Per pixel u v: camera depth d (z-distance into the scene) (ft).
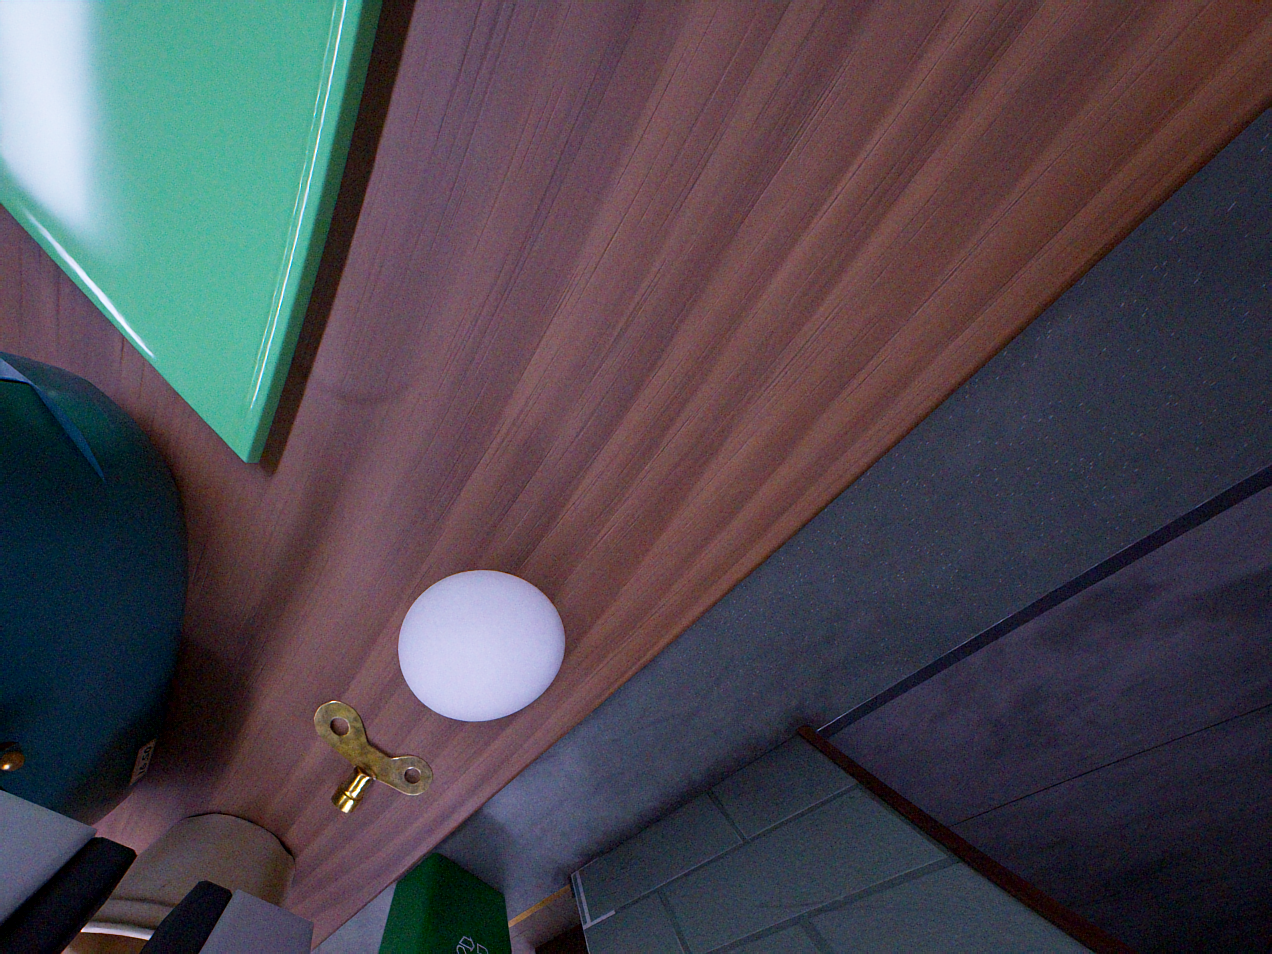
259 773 0.641
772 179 0.326
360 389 0.375
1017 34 0.312
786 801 3.080
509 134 0.311
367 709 0.571
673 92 0.307
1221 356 2.188
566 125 0.310
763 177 0.325
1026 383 2.153
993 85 0.319
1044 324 2.051
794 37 0.302
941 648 2.919
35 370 0.308
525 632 0.392
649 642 0.518
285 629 0.500
